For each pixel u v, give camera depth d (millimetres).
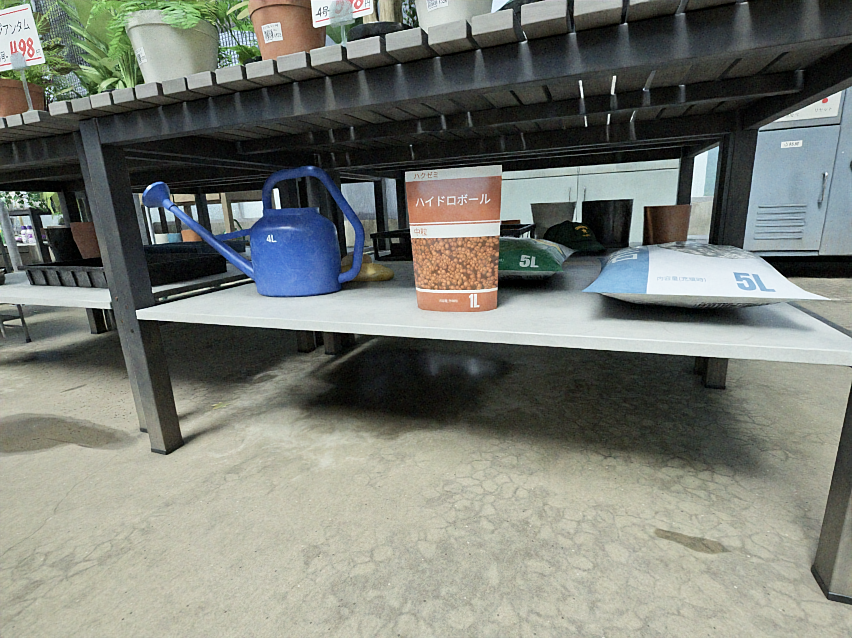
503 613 539
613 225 1540
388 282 1050
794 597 541
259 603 568
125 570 633
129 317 872
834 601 534
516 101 810
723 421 970
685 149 1612
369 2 569
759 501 713
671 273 590
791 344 493
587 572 593
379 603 561
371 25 807
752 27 433
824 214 2339
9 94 947
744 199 1015
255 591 587
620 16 457
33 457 956
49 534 714
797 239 2406
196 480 843
